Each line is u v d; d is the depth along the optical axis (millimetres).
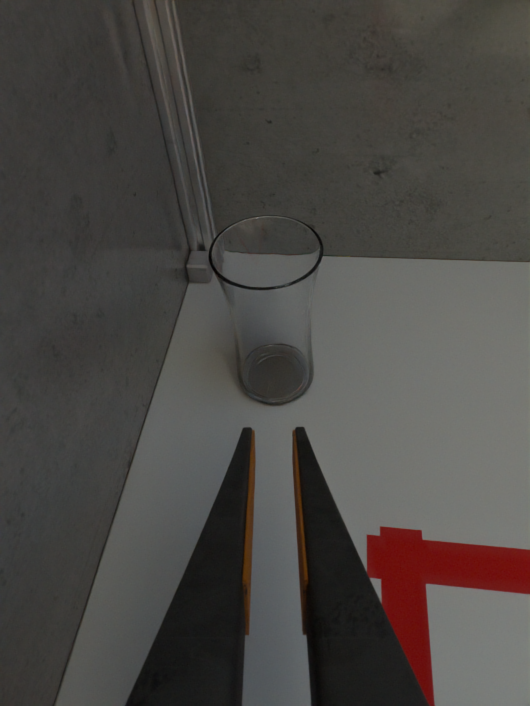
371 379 335
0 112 173
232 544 144
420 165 347
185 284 400
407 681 108
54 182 208
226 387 339
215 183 378
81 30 223
